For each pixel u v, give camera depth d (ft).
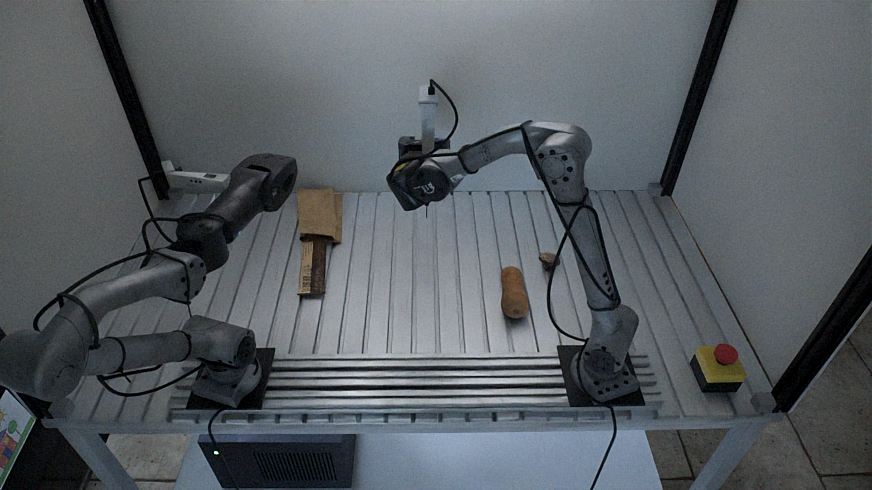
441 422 3.332
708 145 4.250
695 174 4.464
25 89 3.213
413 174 3.171
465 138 4.623
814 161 3.070
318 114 4.466
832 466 5.926
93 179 3.906
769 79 3.469
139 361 2.464
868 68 2.667
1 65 3.019
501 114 4.480
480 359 3.521
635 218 4.686
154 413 3.329
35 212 3.302
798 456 6.019
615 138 4.632
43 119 3.374
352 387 3.382
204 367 3.434
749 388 3.467
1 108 3.023
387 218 4.695
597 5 3.920
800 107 3.180
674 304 3.967
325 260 4.268
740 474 5.880
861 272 2.619
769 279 3.497
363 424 3.334
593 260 2.839
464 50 4.131
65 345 2.002
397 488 5.039
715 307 3.944
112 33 3.976
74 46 3.679
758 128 3.597
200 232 2.726
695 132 4.454
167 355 2.641
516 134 2.681
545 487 5.039
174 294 2.562
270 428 3.358
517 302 3.755
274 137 4.600
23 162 3.199
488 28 4.025
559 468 5.172
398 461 5.231
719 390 3.406
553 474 5.129
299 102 4.396
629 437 5.398
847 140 2.818
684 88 4.339
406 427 3.359
